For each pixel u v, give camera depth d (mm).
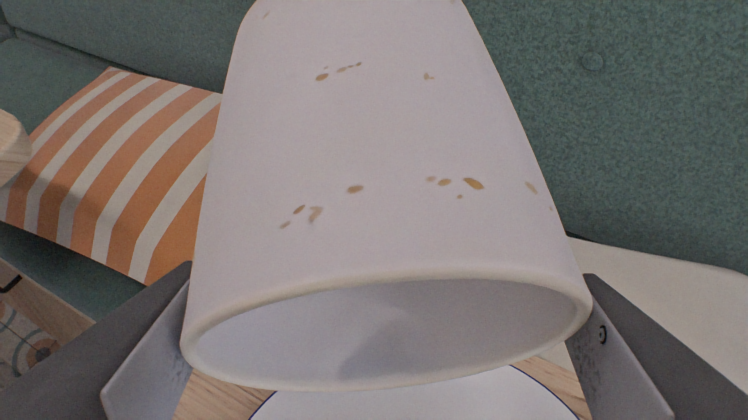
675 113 555
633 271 589
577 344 120
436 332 152
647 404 85
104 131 723
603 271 588
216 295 91
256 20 126
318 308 154
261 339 140
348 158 92
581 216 692
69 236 663
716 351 519
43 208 672
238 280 88
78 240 659
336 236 85
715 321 545
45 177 686
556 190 687
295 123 99
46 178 685
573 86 594
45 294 831
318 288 82
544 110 629
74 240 661
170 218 652
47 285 714
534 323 132
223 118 119
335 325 155
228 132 112
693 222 618
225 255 94
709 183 581
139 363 93
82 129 731
